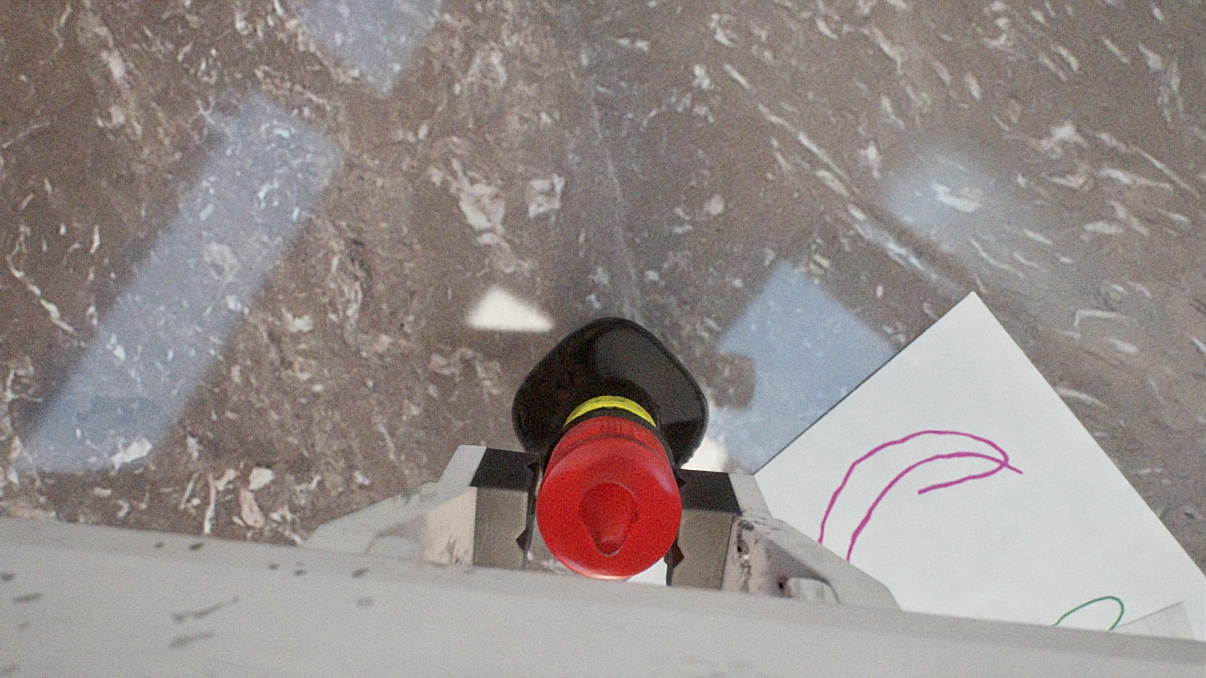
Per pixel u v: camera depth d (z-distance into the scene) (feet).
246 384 0.785
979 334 0.783
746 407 0.791
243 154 0.763
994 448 0.793
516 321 0.781
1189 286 0.783
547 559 0.805
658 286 0.779
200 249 0.772
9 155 0.761
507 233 0.772
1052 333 0.786
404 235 0.772
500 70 0.757
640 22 0.754
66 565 0.198
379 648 0.180
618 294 0.779
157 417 0.787
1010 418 0.791
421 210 0.770
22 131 0.759
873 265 0.778
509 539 0.338
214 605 0.188
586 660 0.184
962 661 0.199
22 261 0.771
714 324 0.783
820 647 0.199
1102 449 0.798
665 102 0.762
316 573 0.207
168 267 0.773
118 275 0.773
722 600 0.218
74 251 0.771
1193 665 0.209
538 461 0.372
